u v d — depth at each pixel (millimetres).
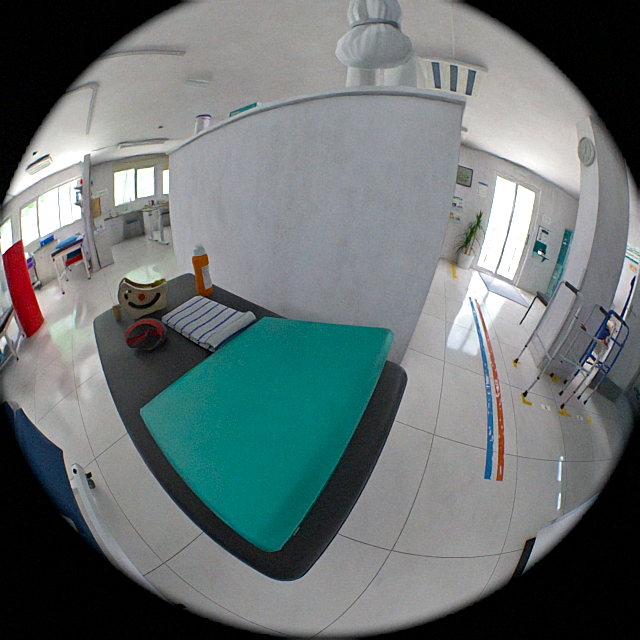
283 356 460
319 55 946
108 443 450
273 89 1701
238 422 292
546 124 557
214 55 679
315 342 491
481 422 809
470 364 1222
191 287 882
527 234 2648
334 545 370
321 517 230
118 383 368
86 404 537
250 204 898
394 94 407
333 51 865
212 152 873
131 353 474
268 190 817
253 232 962
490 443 682
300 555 157
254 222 932
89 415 499
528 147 1291
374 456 351
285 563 138
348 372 373
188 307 700
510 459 559
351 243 744
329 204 718
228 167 866
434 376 1132
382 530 417
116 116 892
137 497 319
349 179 639
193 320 638
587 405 571
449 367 1200
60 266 1790
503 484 452
